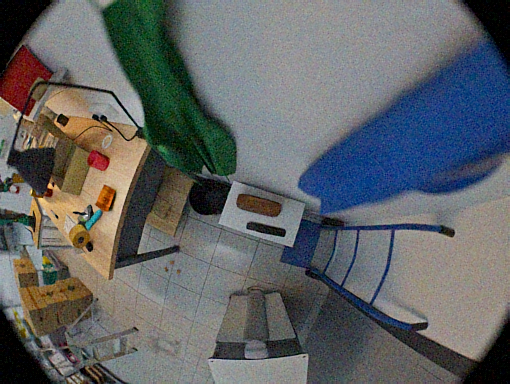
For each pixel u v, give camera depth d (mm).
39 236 547
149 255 937
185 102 349
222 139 578
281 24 152
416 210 555
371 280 761
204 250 1414
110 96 425
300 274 1383
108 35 114
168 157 533
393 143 155
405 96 146
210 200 1488
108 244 566
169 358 1144
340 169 272
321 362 823
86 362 433
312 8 115
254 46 202
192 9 138
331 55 177
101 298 1244
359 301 562
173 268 1374
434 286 344
